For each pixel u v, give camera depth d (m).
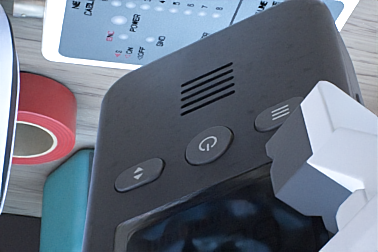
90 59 0.349
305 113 0.152
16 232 0.554
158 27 0.331
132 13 0.323
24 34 0.387
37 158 0.444
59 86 0.419
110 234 0.191
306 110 0.152
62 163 0.498
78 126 0.460
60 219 0.472
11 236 0.552
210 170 0.192
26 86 0.409
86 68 0.412
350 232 0.108
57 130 0.419
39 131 0.445
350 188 0.143
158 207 0.191
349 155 0.132
